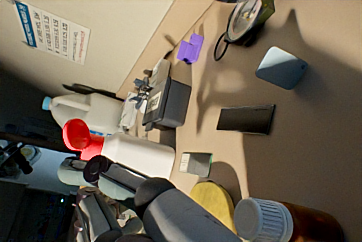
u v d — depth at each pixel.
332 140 0.141
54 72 0.810
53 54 0.678
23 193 3.354
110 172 0.130
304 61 0.169
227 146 0.234
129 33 0.516
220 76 0.287
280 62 0.166
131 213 0.435
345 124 0.137
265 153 0.186
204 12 0.397
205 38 0.363
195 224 0.091
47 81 0.909
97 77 0.779
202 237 0.086
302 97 0.169
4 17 0.553
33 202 3.637
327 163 0.140
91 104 0.814
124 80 0.747
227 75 0.272
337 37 0.157
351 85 0.140
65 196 3.371
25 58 0.745
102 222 0.116
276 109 0.189
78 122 0.292
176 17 0.418
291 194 0.156
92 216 0.126
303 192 0.149
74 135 0.283
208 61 0.330
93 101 0.817
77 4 0.460
